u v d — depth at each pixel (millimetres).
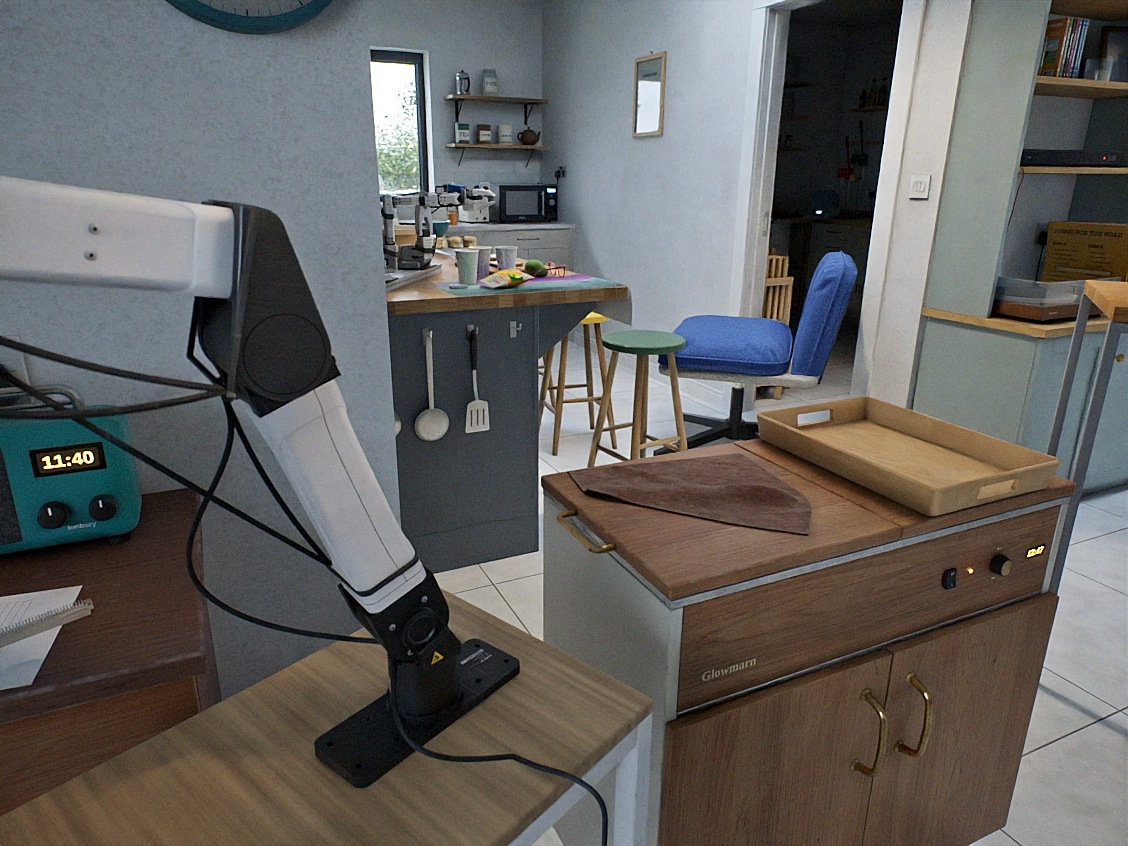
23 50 846
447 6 5386
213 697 942
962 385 2895
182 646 687
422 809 590
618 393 4532
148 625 719
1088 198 3143
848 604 1068
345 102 1000
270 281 474
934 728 1222
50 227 415
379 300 1093
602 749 660
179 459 1037
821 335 3066
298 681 737
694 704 989
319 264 1043
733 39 3798
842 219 6560
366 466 575
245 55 937
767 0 3528
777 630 1018
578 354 5515
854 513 1110
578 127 5387
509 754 626
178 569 820
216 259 463
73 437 814
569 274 2738
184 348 1000
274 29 915
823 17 6490
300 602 1172
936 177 2869
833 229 6598
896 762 1202
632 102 4708
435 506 2398
